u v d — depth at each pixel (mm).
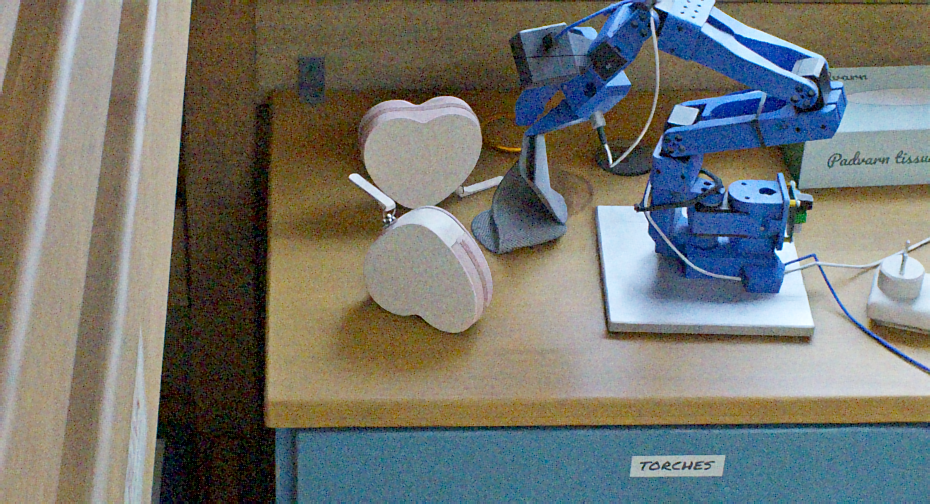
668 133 1698
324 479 1684
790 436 1689
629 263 1783
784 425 1689
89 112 584
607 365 1690
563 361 1692
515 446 1677
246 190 1991
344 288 1759
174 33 991
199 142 1957
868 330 1737
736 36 1665
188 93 1926
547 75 1632
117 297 707
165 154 921
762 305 1743
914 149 1901
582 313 1745
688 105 1728
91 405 660
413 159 1826
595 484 1706
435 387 1658
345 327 1716
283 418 1645
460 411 1652
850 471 1715
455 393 1654
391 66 2013
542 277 1783
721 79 2045
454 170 1841
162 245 900
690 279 1768
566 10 1990
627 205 1877
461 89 2033
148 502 811
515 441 1674
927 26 2025
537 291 1767
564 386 1666
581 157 1937
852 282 1797
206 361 2106
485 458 1682
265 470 2297
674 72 2037
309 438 1658
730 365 1697
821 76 1649
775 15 2007
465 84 2030
